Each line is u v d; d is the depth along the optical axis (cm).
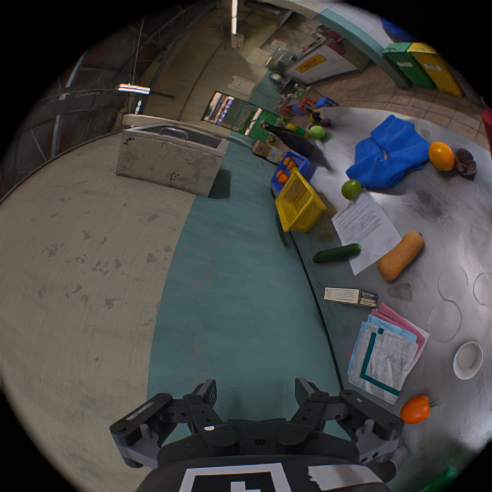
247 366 33.6
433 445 8.8
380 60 44.2
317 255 55.2
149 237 42.3
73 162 41.2
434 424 12.2
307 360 41.2
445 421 10.3
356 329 39.8
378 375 28.7
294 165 86.3
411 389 21.4
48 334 14.0
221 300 41.5
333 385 39.0
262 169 163.9
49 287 18.3
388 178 33.6
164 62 134.7
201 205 64.5
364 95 123.3
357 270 44.0
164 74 217.0
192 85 277.9
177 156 54.0
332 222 56.8
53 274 20.2
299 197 77.6
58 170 32.9
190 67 223.3
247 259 56.1
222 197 77.3
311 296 59.7
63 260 23.5
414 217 29.7
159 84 241.2
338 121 59.4
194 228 53.7
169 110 325.0
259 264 57.4
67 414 8.5
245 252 58.0
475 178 12.2
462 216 17.7
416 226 29.2
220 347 33.7
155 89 250.8
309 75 225.3
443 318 20.5
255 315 43.4
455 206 19.2
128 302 29.2
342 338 43.0
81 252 27.8
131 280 32.4
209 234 55.3
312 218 62.8
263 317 44.2
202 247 49.9
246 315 42.2
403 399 21.9
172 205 56.1
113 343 22.8
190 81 264.9
